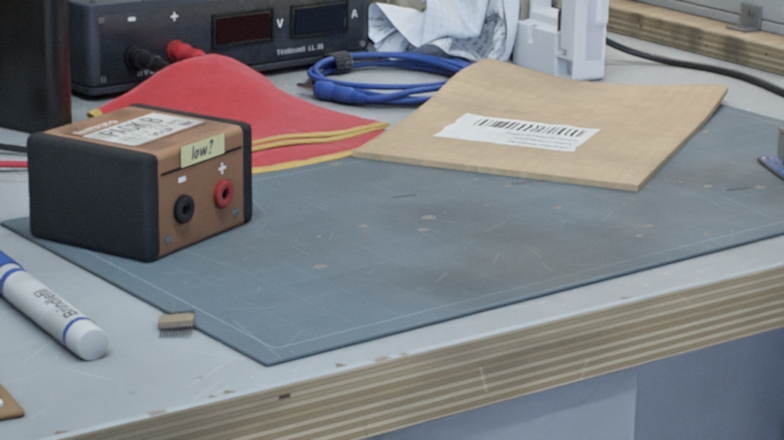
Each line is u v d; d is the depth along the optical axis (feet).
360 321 2.372
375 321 2.373
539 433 2.606
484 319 2.409
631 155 3.126
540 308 2.452
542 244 2.690
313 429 2.232
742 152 3.200
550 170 3.028
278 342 2.296
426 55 3.765
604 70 3.836
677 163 3.125
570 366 2.454
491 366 2.373
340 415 2.251
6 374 2.202
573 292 2.515
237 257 2.610
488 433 2.549
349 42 3.828
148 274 2.533
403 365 2.288
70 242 2.640
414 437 2.474
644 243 2.702
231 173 2.702
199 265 2.573
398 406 2.300
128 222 2.570
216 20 3.612
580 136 3.242
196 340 2.319
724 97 3.524
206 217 2.669
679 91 3.545
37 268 2.573
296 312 2.400
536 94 3.525
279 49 3.723
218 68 3.388
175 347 2.295
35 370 2.215
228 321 2.364
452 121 3.325
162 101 3.318
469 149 3.146
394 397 2.293
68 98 3.246
